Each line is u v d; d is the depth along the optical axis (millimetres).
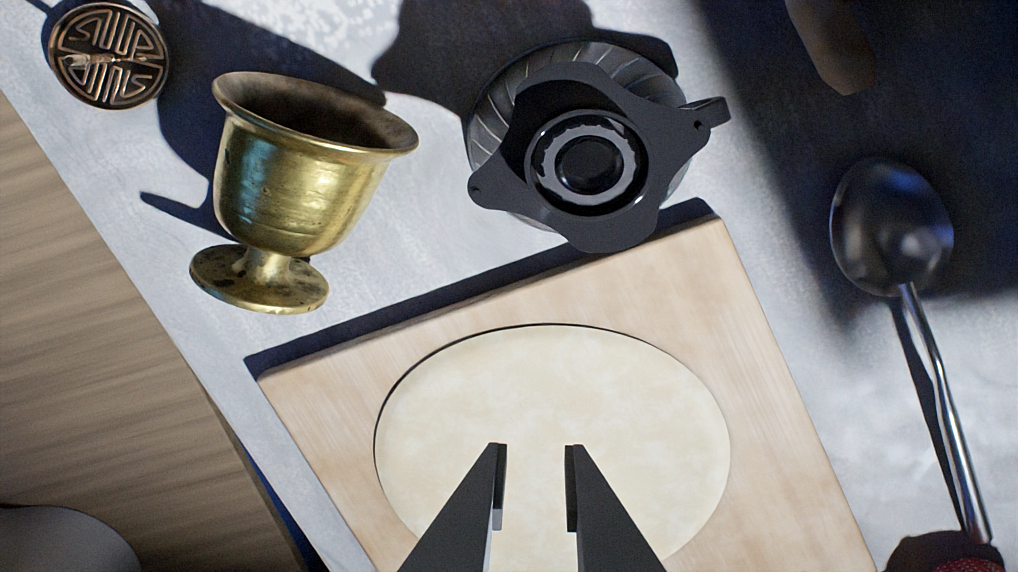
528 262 510
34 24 476
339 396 519
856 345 520
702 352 504
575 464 210
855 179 479
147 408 737
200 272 458
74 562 731
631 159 393
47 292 708
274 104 464
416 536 547
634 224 419
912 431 536
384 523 545
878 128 481
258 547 776
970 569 549
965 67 469
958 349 519
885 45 467
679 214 498
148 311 710
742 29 467
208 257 475
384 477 531
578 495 194
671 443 519
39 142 496
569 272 493
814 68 472
